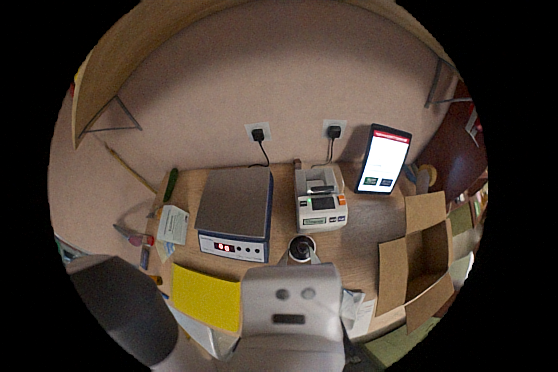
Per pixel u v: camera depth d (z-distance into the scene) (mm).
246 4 84
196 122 373
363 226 352
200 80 248
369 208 377
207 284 310
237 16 111
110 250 373
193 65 206
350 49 149
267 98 303
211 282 314
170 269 370
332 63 194
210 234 365
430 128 212
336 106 294
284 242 383
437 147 215
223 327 223
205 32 135
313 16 101
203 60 200
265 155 480
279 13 106
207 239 363
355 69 189
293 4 82
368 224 351
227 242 350
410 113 219
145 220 788
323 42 154
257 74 244
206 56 192
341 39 134
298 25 129
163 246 423
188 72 220
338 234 361
